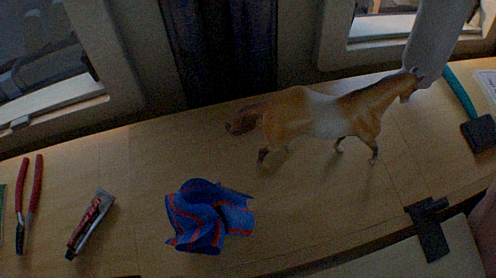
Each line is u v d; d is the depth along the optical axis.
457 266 0.319
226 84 0.534
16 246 0.345
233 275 0.343
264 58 0.496
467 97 0.438
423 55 0.369
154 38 0.442
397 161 0.411
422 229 0.352
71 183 0.415
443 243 0.337
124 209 0.392
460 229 0.346
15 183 0.417
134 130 0.461
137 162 0.431
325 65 0.550
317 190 0.396
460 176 0.389
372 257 0.343
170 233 0.373
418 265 0.329
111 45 0.403
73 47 0.628
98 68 0.429
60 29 0.567
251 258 0.353
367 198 0.385
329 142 0.433
